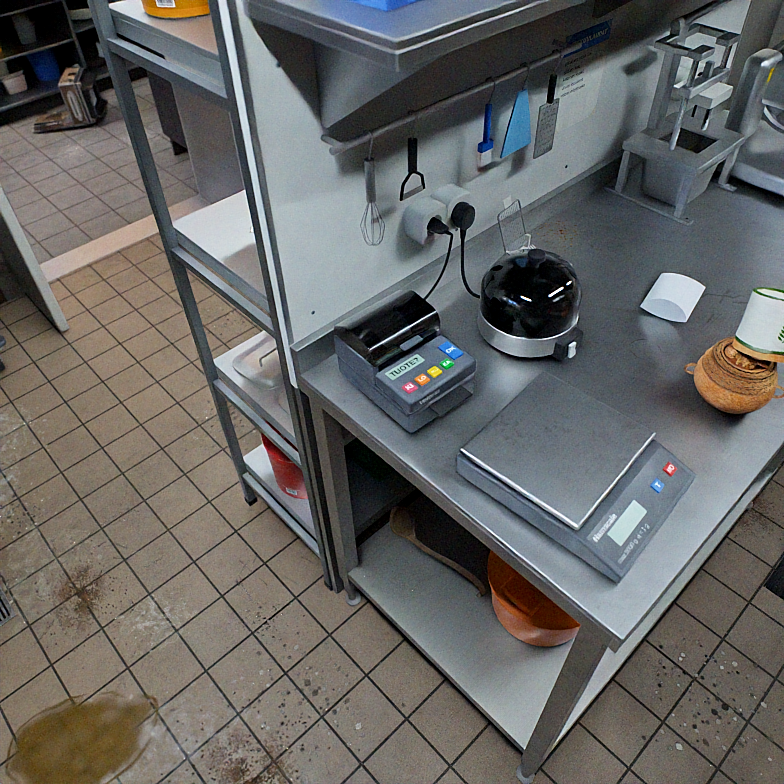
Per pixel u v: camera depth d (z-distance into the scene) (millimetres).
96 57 4452
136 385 2447
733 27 1726
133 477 2153
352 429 1138
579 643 953
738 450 1048
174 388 2431
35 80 4273
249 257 1274
